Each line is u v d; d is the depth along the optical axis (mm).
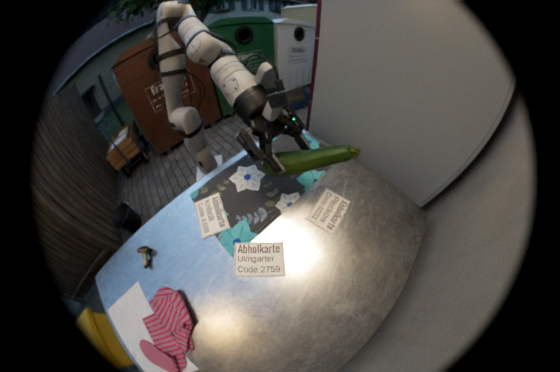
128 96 868
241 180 394
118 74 618
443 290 114
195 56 204
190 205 346
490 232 70
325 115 506
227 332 176
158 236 286
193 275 244
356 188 380
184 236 295
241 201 356
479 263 66
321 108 498
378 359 94
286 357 146
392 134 360
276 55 1985
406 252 264
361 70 308
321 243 297
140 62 746
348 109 424
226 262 269
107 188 1039
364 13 176
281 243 296
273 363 135
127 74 709
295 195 367
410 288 212
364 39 236
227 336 170
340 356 137
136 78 827
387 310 188
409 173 378
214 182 390
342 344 156
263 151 252
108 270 184
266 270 262
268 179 396
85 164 674
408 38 156
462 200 202
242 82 225
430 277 176
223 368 112
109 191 1063
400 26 146
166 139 1576
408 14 105
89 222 517
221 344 155
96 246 534
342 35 265
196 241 291
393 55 217
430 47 130
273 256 280
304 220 329
